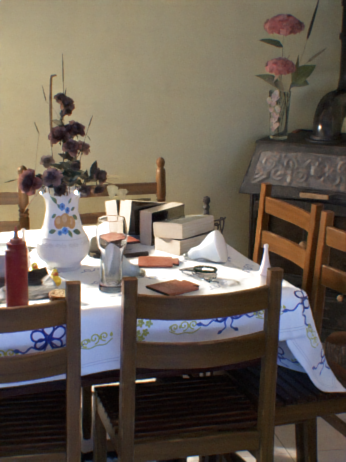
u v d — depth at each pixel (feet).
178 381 9.339
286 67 13.524
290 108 15.161
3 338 7.911
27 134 13.130
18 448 8.055
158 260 9.647
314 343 8.981
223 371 9.658
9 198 11.751
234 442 8.384
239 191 14.044
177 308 7.793
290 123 15.218
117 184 12.310
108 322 8.178
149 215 10.224
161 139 14.150
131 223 10.279
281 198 13.902
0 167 13.037
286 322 8.642
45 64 13.061
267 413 8.348
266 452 8.457
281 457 11.212
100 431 9.201
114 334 8.222
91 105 13.503
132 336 7.822
